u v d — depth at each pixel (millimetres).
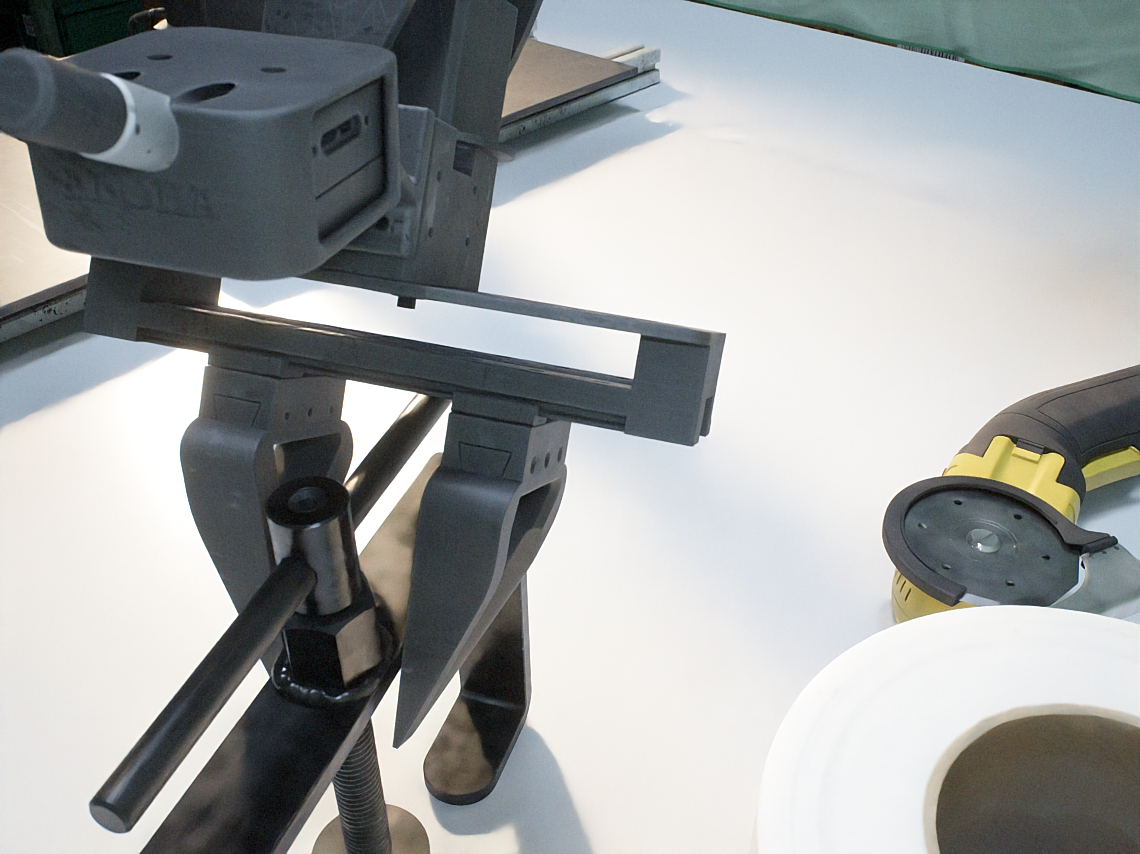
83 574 456
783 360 593
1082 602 383
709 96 939
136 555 465
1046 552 404
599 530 480
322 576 235
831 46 1061
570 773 376
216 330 258
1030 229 729
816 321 627
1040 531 414
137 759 190
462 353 270
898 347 605
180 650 421
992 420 490
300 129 154
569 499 497
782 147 844
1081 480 460
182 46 179
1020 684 269
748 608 441
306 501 236
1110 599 384
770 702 402
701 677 412
